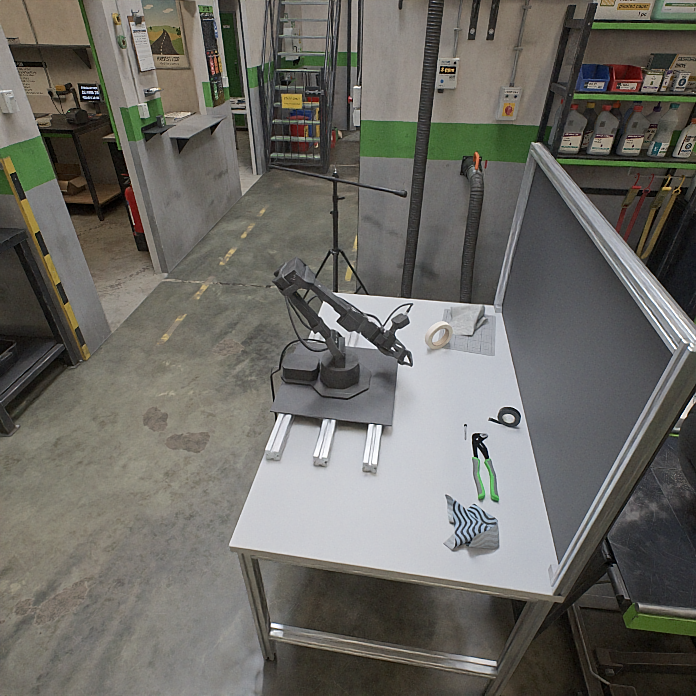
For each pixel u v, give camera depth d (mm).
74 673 1504
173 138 3724
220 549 1857
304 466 1298
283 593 1719
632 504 1353
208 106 4408
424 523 1156
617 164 2449
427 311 1987
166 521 1956
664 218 2636
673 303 716
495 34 2484
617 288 912
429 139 2830
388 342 1463
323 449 1306
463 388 1578
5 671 1506
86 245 4257
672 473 1447
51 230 2483
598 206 2950
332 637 1401
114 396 2589
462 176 2936
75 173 4975
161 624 1627
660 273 2776
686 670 1444
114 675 1500
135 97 3159
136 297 3491
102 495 2058
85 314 2812
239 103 6467
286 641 1412
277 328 3167
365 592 1725
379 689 1477
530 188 1692
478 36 2498
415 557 1083
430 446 1363
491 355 1730
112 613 1655
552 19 2419
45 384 2666
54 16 4344
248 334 3104
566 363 1151
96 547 1858
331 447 1344
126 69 3034
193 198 4169
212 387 2660
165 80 4561
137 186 3400
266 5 5723
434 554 1090
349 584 1748
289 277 1265
